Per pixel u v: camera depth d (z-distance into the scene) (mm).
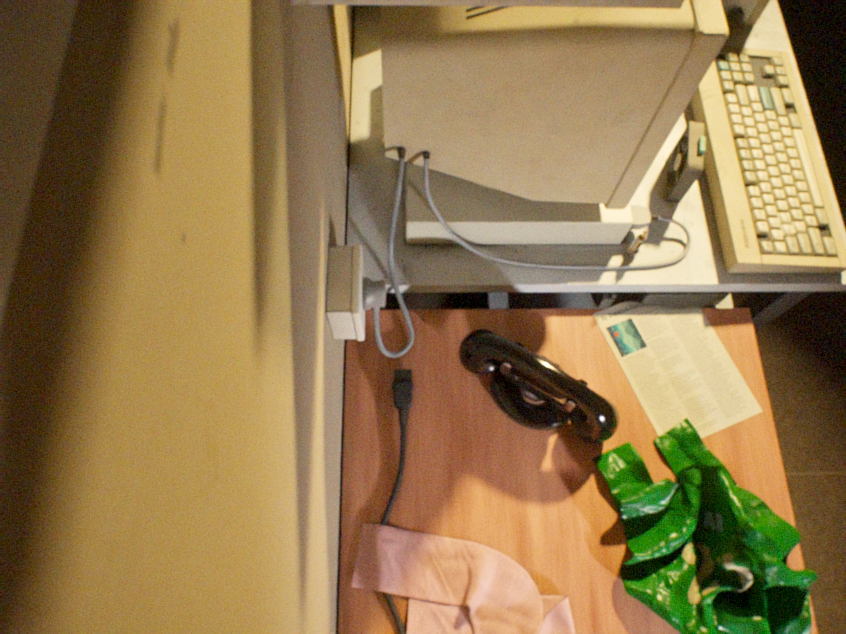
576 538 791
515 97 649
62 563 152
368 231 900
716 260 898
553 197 793
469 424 839
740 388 867
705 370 875
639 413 851
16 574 134
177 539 230
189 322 245
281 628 422
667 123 657
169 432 224
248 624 334
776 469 828
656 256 898
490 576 765
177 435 232
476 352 804
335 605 749
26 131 137
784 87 991
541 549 785
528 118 671
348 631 746
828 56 2016
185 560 239
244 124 332
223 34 293
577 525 797
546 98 638
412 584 764
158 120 215
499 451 828
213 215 277
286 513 444
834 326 1675
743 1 1012
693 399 859
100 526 172
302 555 511
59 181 152
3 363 130
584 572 777
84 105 164
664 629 756
